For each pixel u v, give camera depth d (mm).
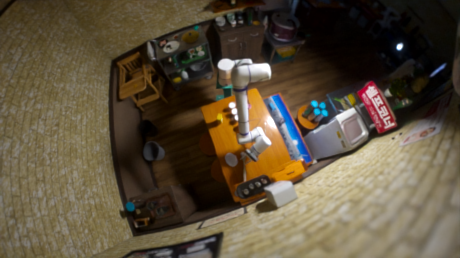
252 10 1874
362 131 1229
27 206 269
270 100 2096
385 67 1998
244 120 1235
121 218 1101
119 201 1196
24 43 325
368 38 3303
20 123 358
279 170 1247
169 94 2606
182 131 2398
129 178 1537
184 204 1518
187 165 2237
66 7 733
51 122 656
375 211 306
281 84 2662
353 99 1720
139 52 1967
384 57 2045
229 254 475
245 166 1531
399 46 1847
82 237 579
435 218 108
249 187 1225
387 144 791
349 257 212
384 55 2065
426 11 1463
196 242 677
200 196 2100
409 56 2719
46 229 333
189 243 683
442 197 126
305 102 2557
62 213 518
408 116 1016
